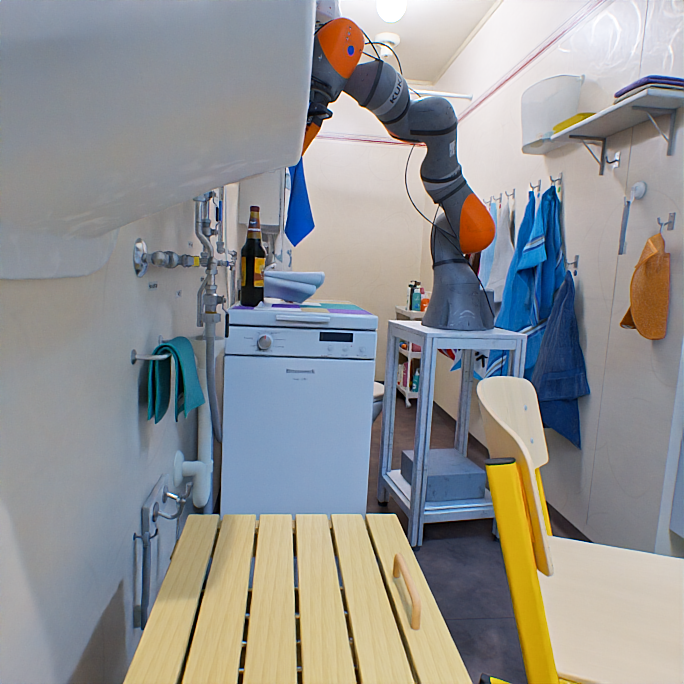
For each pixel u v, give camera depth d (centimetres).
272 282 145.7
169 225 98.1
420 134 160.8
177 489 116.1
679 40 145.0
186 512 129.2
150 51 32.0
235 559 63.6
